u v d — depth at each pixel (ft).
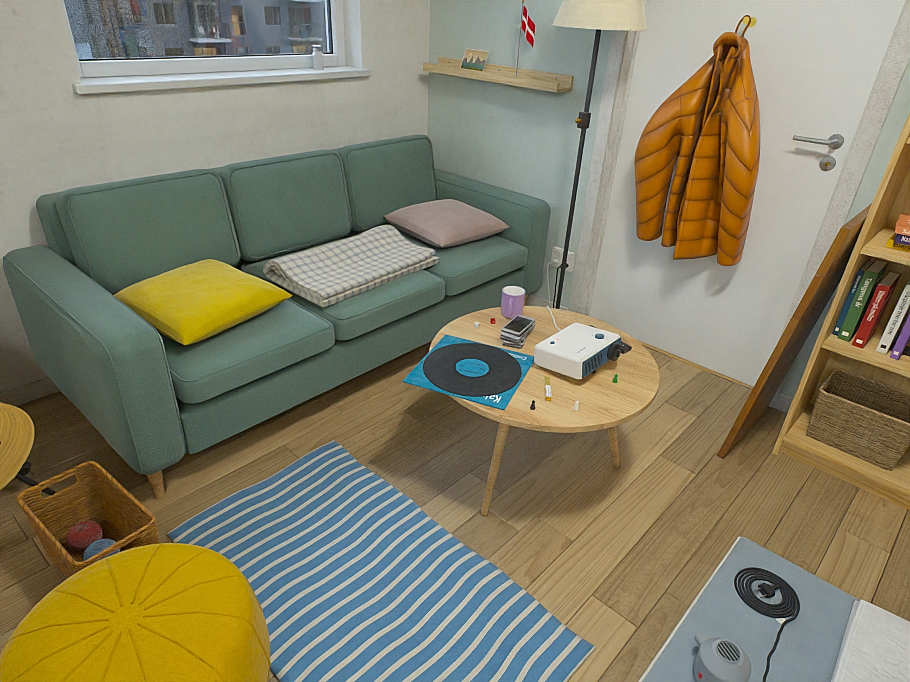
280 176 7.944
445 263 8.368
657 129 7.628
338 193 8.661
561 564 5.790
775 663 4.410
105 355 5.192
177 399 6.135
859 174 6.688
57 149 6.849
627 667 4.943
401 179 9.409
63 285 5.998
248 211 7.751
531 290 9.770
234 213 7.708
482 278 8.576
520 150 9.612
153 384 5.501
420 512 6.230
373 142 9.061
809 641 4.576
